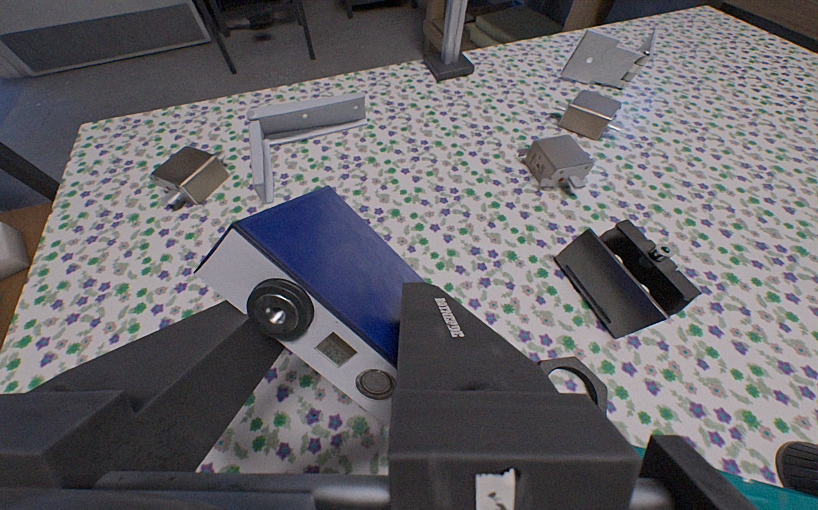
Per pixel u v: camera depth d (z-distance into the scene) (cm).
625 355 21.8
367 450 18.9
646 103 38.5
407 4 239.0
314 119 34.9
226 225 28.6
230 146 34.9
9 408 5.0
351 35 211.0
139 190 31.2
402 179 31.7
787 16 50.5
